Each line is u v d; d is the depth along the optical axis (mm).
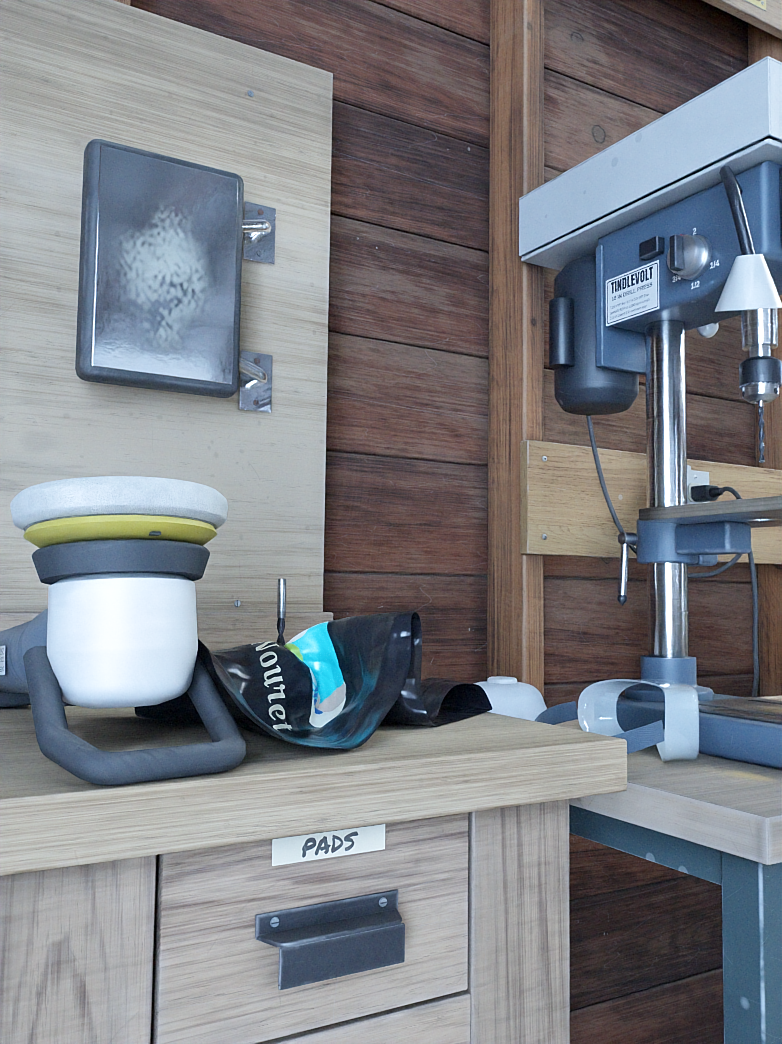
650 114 1603
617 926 1454
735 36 1736
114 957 510
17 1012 484
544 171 1468
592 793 656
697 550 1075
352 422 1262
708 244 1038
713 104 1013
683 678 1099
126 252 936
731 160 991
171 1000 525
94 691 538
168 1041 523
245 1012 547
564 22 1511
